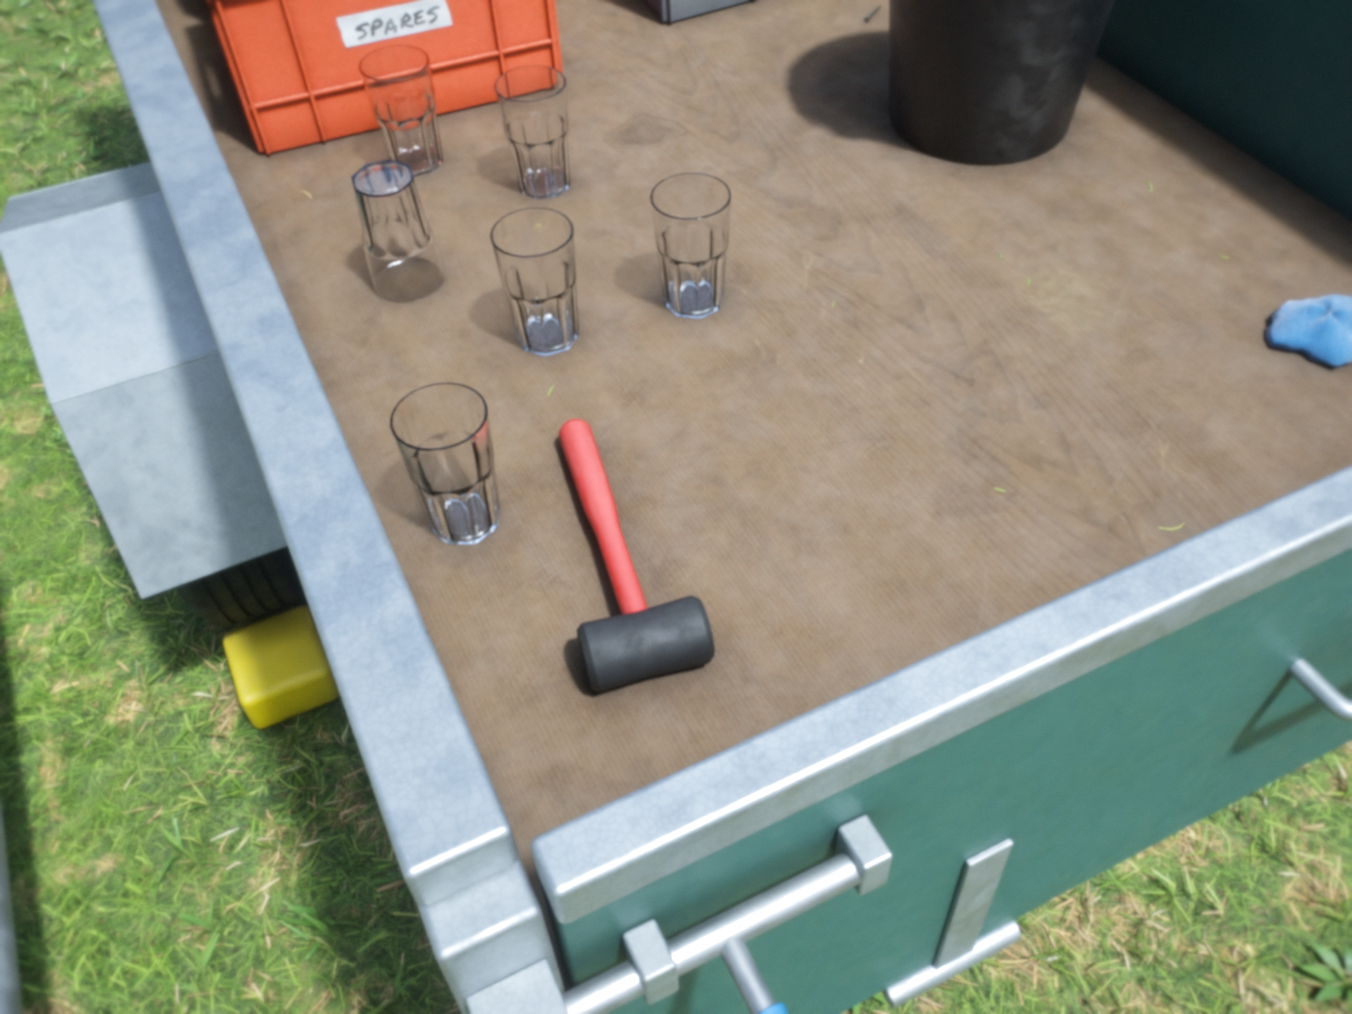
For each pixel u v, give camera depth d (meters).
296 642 1.466
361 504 0.583
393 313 1.270
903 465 1.096
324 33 1.407
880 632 0.972
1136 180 1.384
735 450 1.116
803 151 1.451
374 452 1.131
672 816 0.475
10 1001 1.087
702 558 1.031
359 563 0.558
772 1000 0.514
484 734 0.921
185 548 1.236
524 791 0.887
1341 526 0.565
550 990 0.495
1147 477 1.076
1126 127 1.459
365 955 1.275
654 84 1.569
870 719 0.501
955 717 0.512
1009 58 1.301
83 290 1.209
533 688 0.948
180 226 0.745
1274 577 0.569
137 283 1.220
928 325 1.226
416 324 1.256
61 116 2.456
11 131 2.423
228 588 1.344
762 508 1.067
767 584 1.009
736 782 0.484
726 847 0.515
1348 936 1.255
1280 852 1.317
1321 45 1.276
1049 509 1.054
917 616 0.982
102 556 1.662
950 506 1.061
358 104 1.481
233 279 0.707
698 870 0.518
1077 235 1.319
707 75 1.580
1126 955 1.236
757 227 1.351
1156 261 1.283
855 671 0.948
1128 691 0.608
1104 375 1.167
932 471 1.090
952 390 1.160
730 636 0.975
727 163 1.439
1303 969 1.234
